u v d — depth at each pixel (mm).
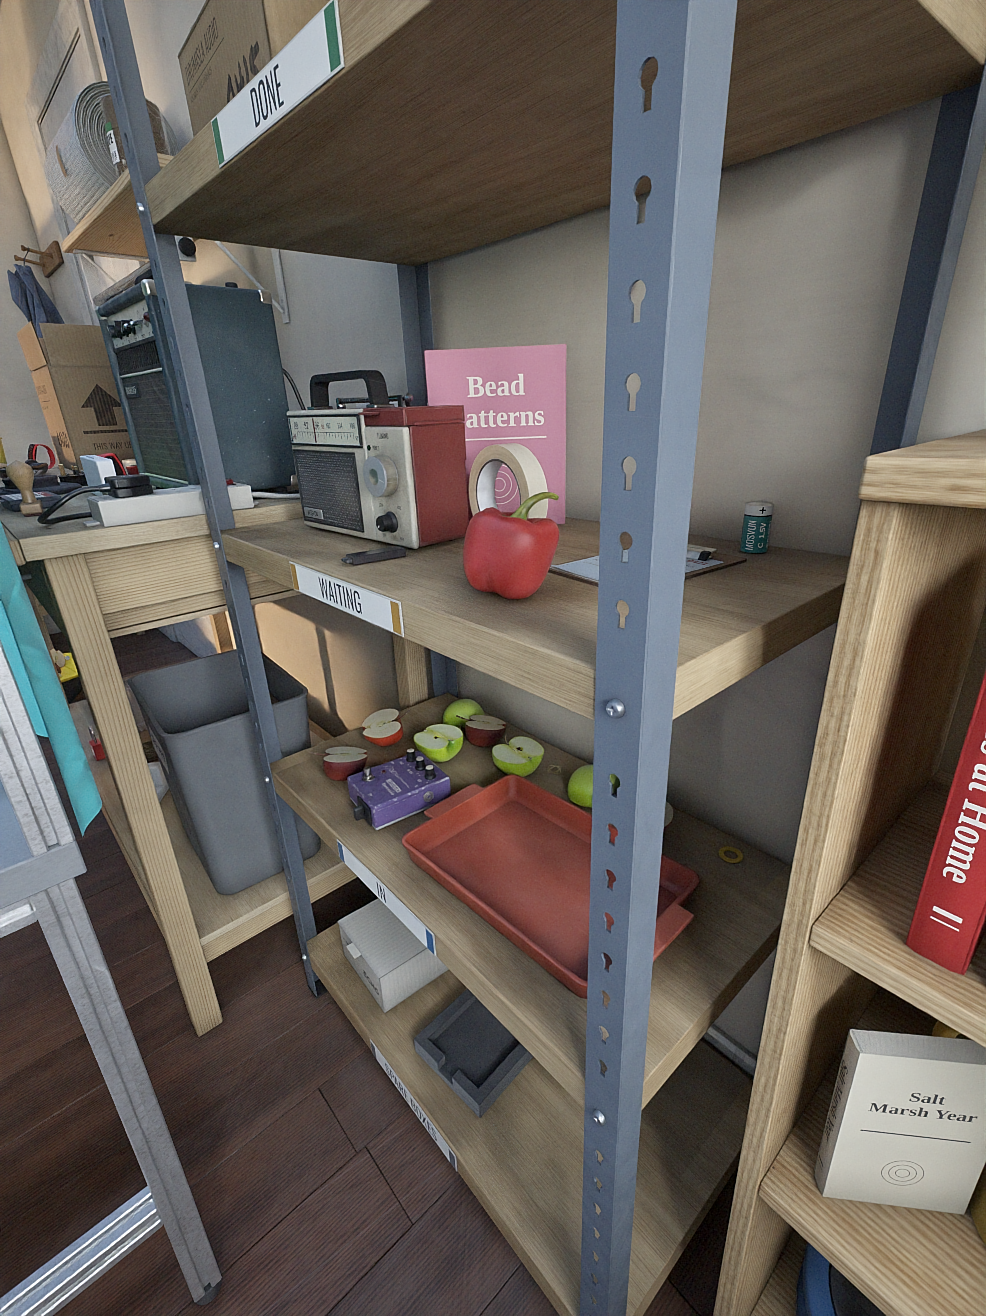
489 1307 768
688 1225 745
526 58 383
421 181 583
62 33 1779
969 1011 366
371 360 1134
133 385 1045
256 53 517
